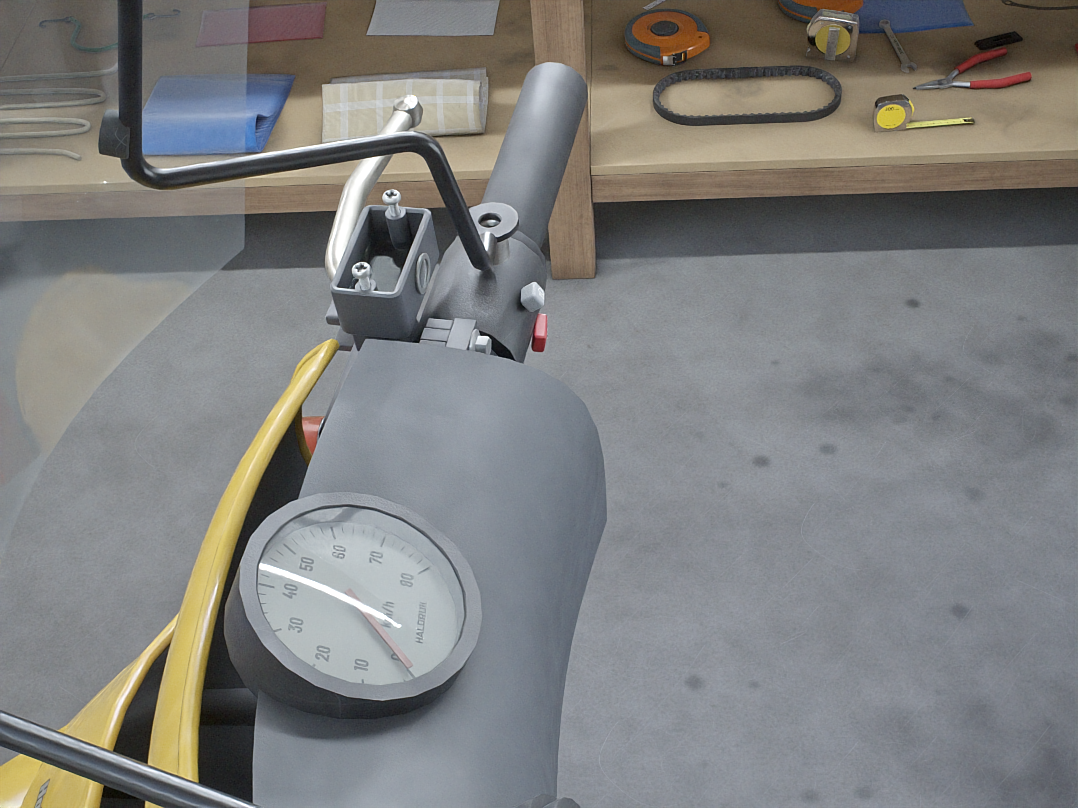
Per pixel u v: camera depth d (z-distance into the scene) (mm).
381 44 2550
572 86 734
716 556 2010
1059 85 2336
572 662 1907
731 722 1830
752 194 2299
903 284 2365
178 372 2334
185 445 2222
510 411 587
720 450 2144
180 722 487
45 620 2010
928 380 2214
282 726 480
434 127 2328
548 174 696
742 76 2403
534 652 550
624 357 2291
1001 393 2186
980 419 2153
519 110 722
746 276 2403
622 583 1989
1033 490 2054
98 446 2232
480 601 520
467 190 2311
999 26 2463
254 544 503
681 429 2178
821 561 1993
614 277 2423
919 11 2509
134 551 2084
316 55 2539
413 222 627
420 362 590
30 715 1905
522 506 570
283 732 479
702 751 1804
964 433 2136
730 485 2097
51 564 2078
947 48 2428
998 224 2452
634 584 1987
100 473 2193
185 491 2157
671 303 2370
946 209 2488
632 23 2497
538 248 664
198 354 2360
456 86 2328
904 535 2014
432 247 628
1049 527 2008
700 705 1850
